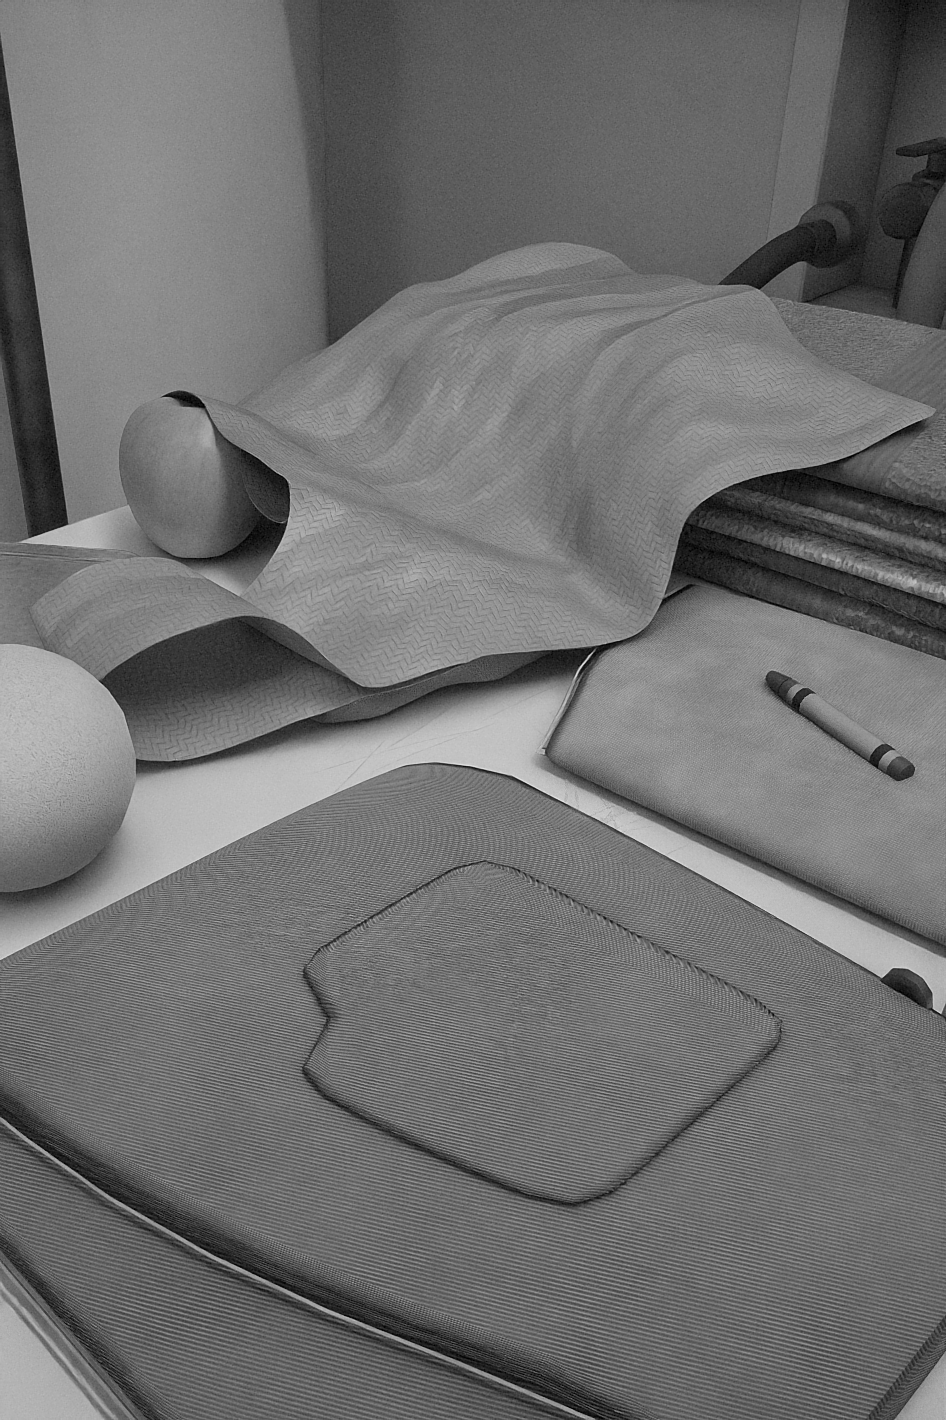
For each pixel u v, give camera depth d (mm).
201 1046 309
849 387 538
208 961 334
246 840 384
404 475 589
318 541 490
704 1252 266
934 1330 261
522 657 498
